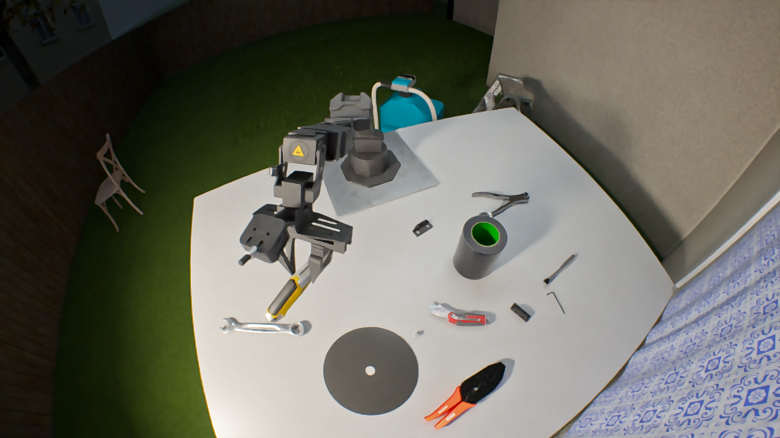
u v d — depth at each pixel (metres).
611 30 1.418
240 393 0.534
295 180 0.330
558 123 2.543
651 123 1.477
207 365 0.567
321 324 0.668
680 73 1.013
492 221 0.691
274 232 0.290
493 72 3.148
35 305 0.856
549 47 2.168
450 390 0.564
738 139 0.726
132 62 3.224
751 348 0.123
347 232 0.374
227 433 0.458
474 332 0.652
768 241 0.210
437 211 0.891
